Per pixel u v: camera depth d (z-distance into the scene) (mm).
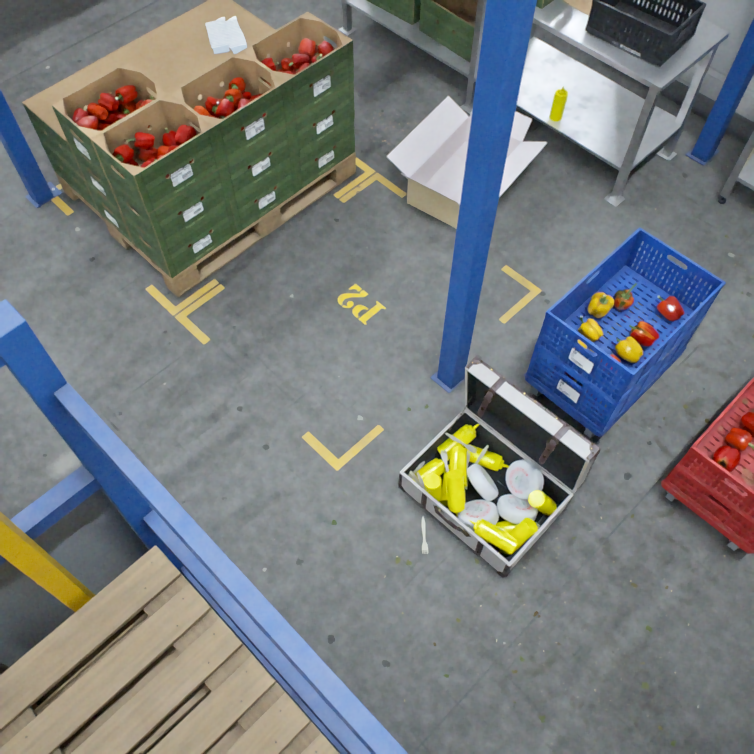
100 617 2253
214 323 3701
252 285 3816
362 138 4343
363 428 3401
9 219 4059
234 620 2292
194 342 3646
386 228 3997
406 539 3138
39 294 3802
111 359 3602
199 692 2284
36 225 4035
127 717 2113
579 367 3025
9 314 1584
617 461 3306
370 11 4583
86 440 1984
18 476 3301
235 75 3540
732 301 3733
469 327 3137
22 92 4576
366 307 3738
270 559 3102
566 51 4714
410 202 4063
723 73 4143
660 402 3451
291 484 3268
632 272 3325
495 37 1999
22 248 3956
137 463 1682
